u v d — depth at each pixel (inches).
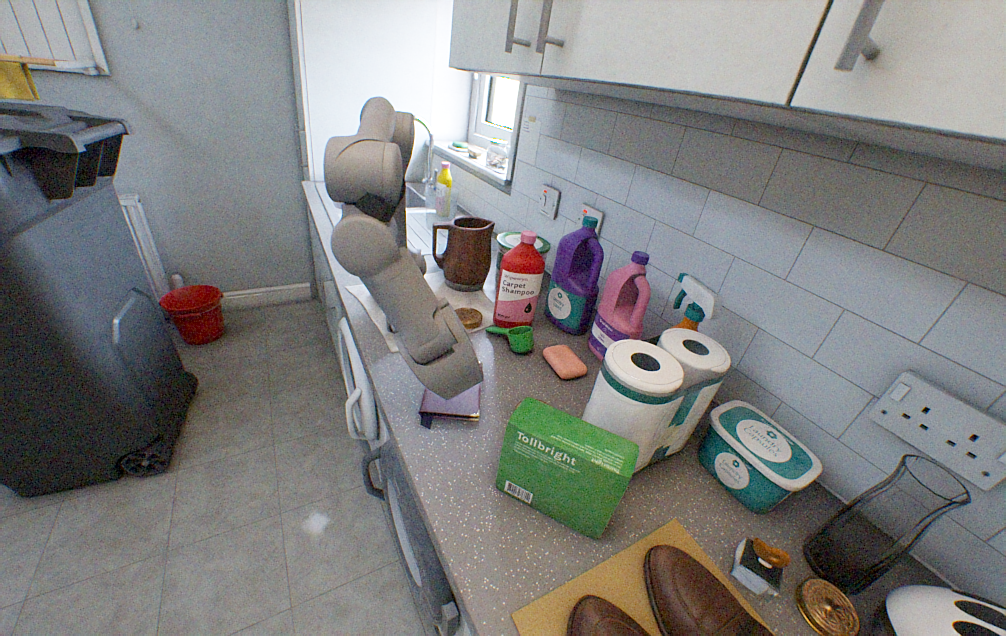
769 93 12.72
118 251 45.26
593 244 31.96
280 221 83.63
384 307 17.15
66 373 38.08
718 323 29.18
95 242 40.97
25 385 36.95
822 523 21.54
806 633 16.20
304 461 57.36
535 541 18.41
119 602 37.85
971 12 8.45
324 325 88.19
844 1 10.47
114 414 43.28
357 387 43.99
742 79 13.38
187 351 72.85
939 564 19.39
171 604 38.75
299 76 59.59
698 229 29.33
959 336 17.68
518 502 20.14
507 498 20.24
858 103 10.70
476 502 19.74
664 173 31.04
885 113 10.22
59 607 36.32
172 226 72.83
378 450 37.19
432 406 24.49
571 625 14.79
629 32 17.11
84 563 40.10
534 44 23.06
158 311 53.75
